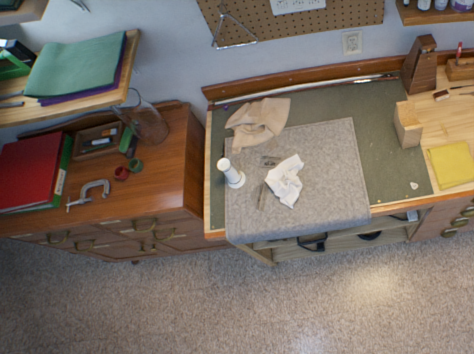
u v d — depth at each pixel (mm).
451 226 1573
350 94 1227
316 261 1834
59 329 1673
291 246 1751
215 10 878
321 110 1202
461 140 1147
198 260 1842
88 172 1119
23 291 1762
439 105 1207
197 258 1846
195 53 1035
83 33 857
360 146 1139
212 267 1825
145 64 1024
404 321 1695
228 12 894
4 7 518
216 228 1034
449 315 1698
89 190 1089
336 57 1183
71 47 828
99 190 1089
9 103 779
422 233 1597
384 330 1679
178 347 1645
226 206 1058
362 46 1153
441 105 1207
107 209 1059
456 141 1146
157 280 1793
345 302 1742
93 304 1732
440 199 1063
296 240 1412
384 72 1273
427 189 1072
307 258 1842
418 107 1205
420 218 1409
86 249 1233
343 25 1022
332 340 1664
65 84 771
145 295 1757
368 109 1199
